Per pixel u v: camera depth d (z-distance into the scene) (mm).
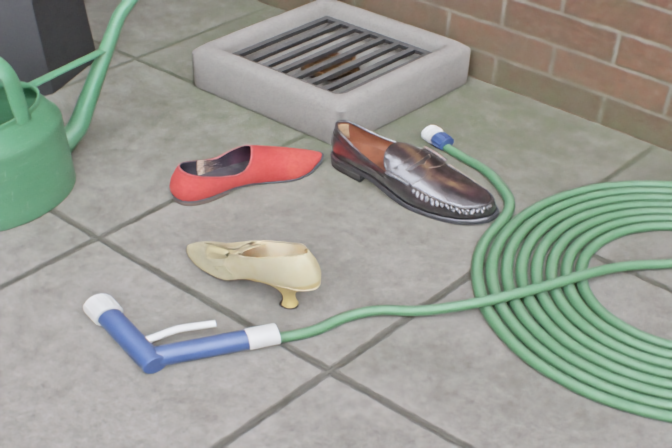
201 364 1347
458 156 1745
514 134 1824
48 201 1603
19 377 1320
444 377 1334
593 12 1725
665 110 1746
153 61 2033
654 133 1788
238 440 1242
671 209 1620
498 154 1770
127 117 1855
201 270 1505
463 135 1819
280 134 1813
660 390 1295
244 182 1660
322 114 1749
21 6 1781
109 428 1253
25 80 1880
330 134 1766
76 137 1713
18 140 1501
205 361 1352
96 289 1467
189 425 1260
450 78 1914
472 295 1468
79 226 1587
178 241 1560
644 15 1663
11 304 1437
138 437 1242
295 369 1343
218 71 1869
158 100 1906
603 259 1538
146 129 1822
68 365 1341
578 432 1257
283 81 1784
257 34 1949
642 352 1353
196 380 1323
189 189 1605
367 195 1665
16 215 1567
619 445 1239
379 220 1610
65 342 1376
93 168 1719
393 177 1609
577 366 1339
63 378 1321
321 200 1652
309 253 1354
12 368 1333
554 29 1800
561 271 1495
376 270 1511
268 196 1659
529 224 1582
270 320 1419
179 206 1634
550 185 1696
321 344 1382
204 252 1467
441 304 1413
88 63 2011
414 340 1391
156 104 1894
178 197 1622
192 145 1780
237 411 1281
